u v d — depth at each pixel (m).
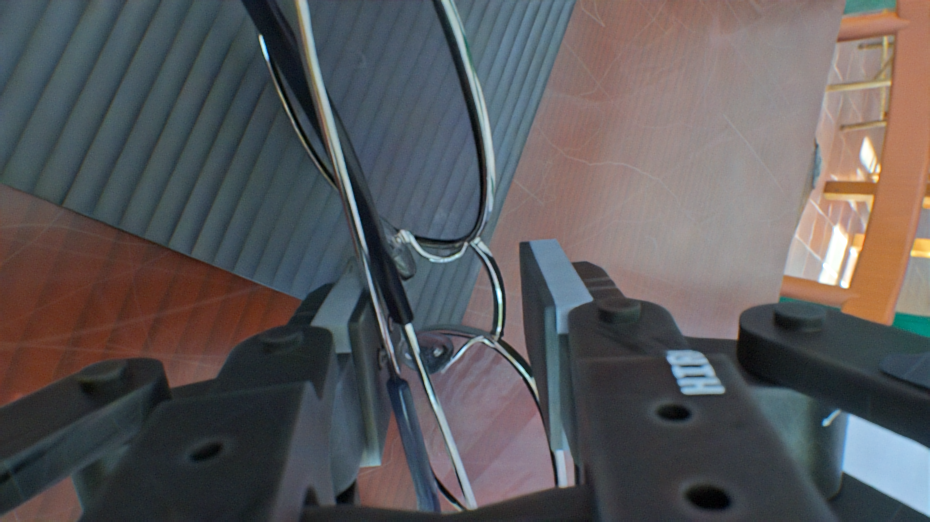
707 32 0.221
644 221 0.207
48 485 0.057
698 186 0.232
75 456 0.059
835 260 3.150
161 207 0.094
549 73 0.156
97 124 0.087
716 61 0.229
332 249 0.117
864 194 2.725
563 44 0.164
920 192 0.717
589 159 0.180
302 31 0.072
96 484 0.064
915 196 0.719
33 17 0.080
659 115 0.205
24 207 0.085
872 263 0.722
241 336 0.111
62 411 0.061
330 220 0.116
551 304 0.080
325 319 0.082
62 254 0.089
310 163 0.111
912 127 0.725
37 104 0.082
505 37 0.143
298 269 0.113
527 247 0.107
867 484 0.069
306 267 0.114
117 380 0.066
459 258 0.142
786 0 0.269
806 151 0.314
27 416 0.061
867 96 3.158
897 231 0.721
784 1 0.267
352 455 0.077
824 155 2.785
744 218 0.268
